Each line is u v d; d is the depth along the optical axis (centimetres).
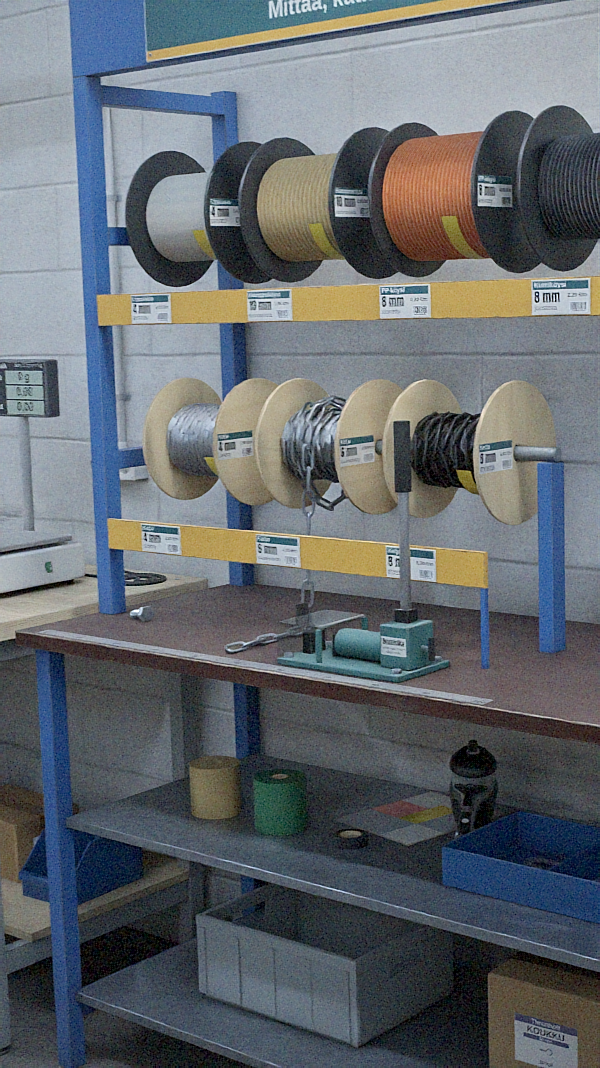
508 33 304.6
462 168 273.9
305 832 312.0
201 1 294.6
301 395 316.3
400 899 275.8
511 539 318.5
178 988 330.8
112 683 399.0
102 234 322.8
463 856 277.7
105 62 312.9
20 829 372.6
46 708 322.2
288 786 309.6
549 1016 277.7
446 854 280.1
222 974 321.3
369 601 337.5
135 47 307.3
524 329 310.6
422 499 297.5
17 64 392.7
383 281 330.6
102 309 322.1
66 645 309.7
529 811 320.2
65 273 391.1
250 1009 318.6
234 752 375.0
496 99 308.1
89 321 324.9
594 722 237.6
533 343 309.7
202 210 314.7
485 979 330.3
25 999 366.6
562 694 254.7
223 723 376.1
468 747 309.7
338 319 284.2
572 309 253.8
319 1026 306.1
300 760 362.0
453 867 279.4
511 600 320.4
